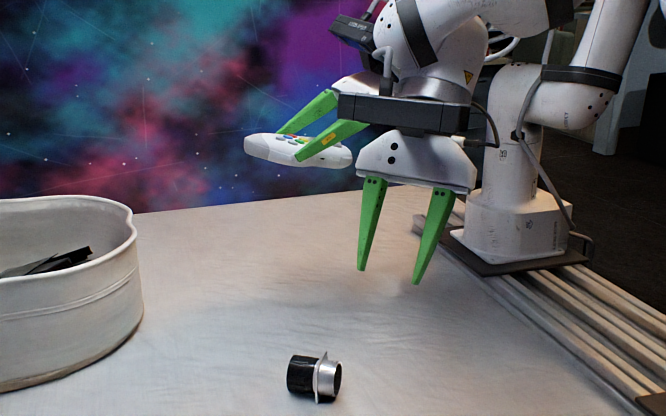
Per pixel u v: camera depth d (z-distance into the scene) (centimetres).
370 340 85.2
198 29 120.5
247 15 122.4
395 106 61.2
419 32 61.3
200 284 100.1
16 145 117.7
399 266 106.0
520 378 78.0
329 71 130.8
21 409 73.4
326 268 105.2
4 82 114.0
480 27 67.1
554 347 83.3
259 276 102.6
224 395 74.7
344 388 75.8
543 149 494.4
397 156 67.6
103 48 116.8
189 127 125.8
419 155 66.6
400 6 61.9
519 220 97.6
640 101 472.7
